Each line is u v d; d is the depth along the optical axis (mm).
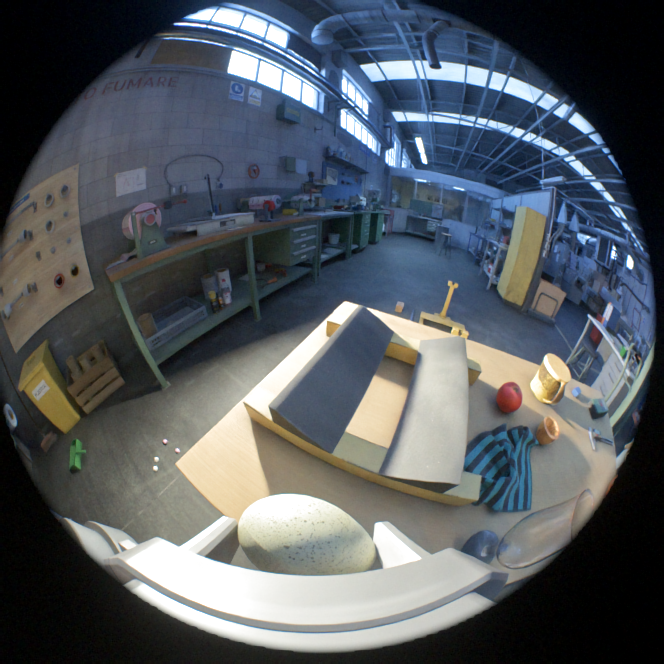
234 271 2399
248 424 289
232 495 188
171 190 1272
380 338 401
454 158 9930
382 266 3507
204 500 613
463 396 239
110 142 502
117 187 817
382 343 394
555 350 1537
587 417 165
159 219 947
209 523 515
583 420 168
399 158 7930
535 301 2238
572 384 282
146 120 659
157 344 1222
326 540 53
